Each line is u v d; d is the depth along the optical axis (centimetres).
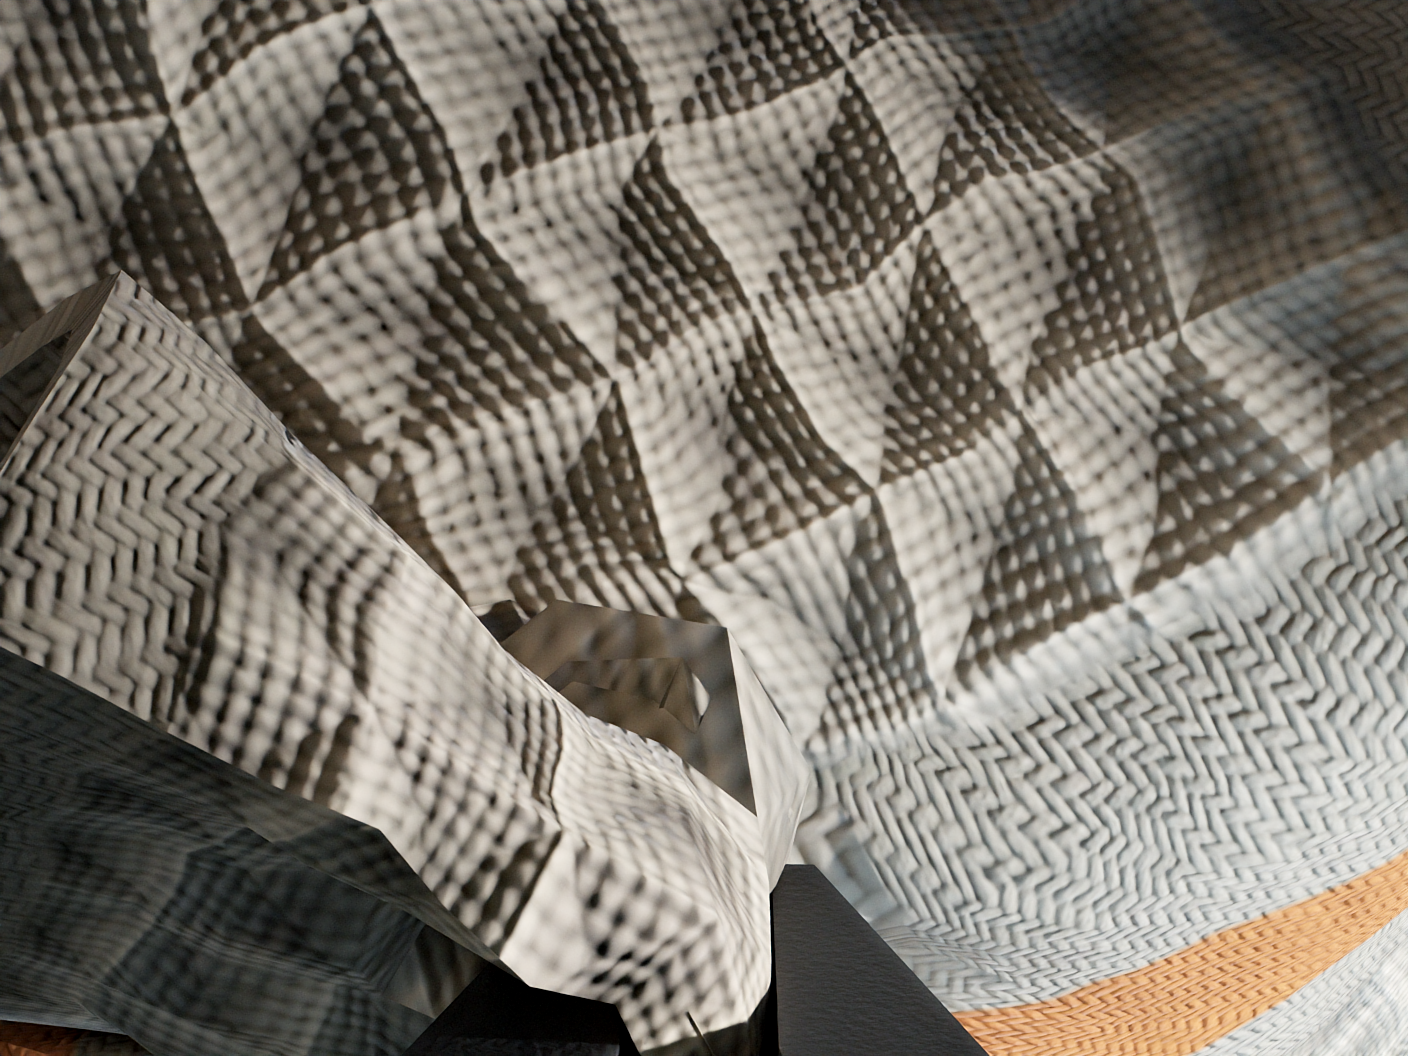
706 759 11.9
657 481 12.3
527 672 11.5
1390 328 13.1
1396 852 13.7
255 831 10.6
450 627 11.0
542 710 11.2
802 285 12.8
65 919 12.2
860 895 12.8
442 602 11.0
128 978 12.5
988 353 12.8
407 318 12.1
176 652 10.2
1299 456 12.9
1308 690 12.9
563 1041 11.0
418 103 12.3
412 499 12.1
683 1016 11.1
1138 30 13.7
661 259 12.6
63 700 10.2
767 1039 11.6
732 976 11.1
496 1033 11.0
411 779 10.5
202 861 11.6
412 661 10.7
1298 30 13.7
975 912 12.8
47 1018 13.9
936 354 12.8
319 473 10.9
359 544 10.8
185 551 10.3
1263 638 12.8
